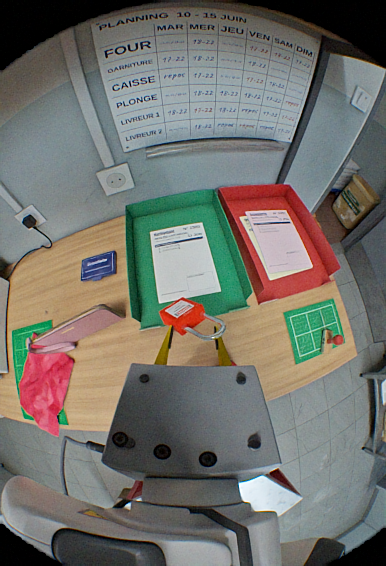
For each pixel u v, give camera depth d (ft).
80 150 0.867
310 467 2.631
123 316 1.320
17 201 0.933
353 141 0.939
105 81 0.420
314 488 2.317
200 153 1.217
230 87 0.624
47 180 0.956
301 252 1.507
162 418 0.261
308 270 1.467
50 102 0.383
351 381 3.294
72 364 1.224
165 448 0.211
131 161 1.138
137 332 1.335
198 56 0.372
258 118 0.882
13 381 1.152
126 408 0.271
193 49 0.314
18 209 0.992
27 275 1.511
